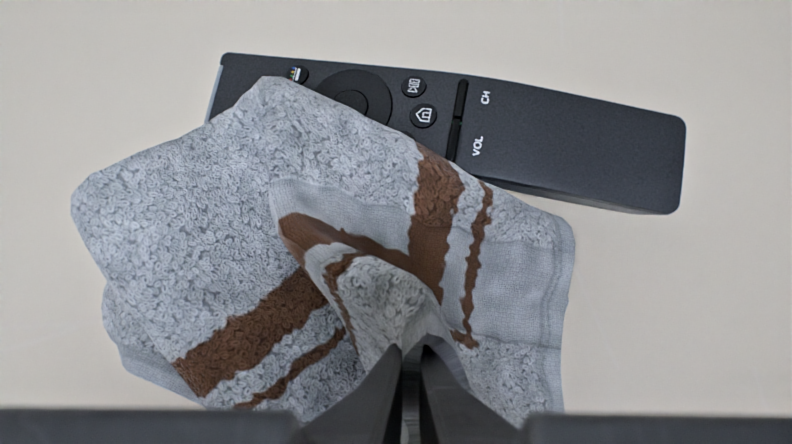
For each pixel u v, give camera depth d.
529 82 0.230
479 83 0.207
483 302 0.194
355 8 0.236
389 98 0.209
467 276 0.191
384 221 0.181
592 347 0.208
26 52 0.232
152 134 0.225
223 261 0.181
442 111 0.205
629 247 0.216
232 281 0.180
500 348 0.193
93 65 0.231
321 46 0.233
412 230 0.185
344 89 0.213
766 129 0.226
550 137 0.202
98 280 0.212
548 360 0.198
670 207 0.201
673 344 0.208
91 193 0.173
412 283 0.136
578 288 0.213
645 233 0.217
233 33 0.234
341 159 0.175
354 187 0.177
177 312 0.175
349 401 0.097
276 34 0.234
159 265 0.174
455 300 0.191
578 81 0.230
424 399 0.114
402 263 0.183
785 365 0.207
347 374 0.187
